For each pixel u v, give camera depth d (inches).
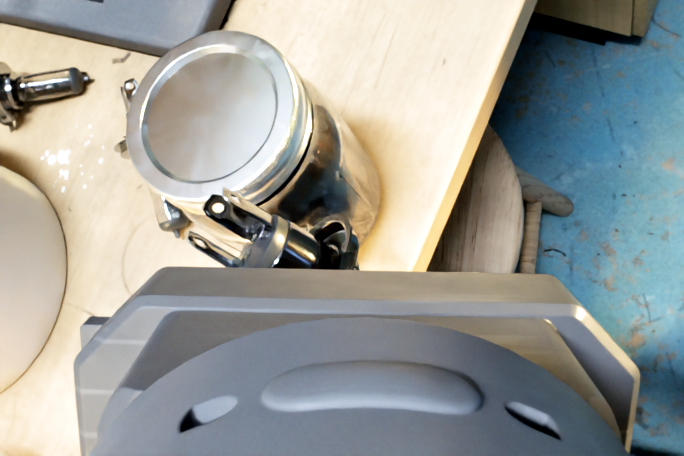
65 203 18.82
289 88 11.63
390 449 2.75
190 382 3.77
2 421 17.83
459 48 16.77
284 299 6.42
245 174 11.48
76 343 17.75
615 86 45.71
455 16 16.99
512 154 46.55
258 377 3.49
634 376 6.48
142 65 19.17
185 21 17.94
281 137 11.46
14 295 16.56
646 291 42.35
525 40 48.12
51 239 17.95
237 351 3.92
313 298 6.43
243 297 6.43
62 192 18.93
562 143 45.82
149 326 6.42
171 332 5.89
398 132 16.70
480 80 16.44
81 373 6.53
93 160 18.89
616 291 42.83
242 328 6.01
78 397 6.63
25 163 19.51
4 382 17.65
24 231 17.03
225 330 5.96
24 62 20.40
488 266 27.40
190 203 11.71
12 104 19.04
